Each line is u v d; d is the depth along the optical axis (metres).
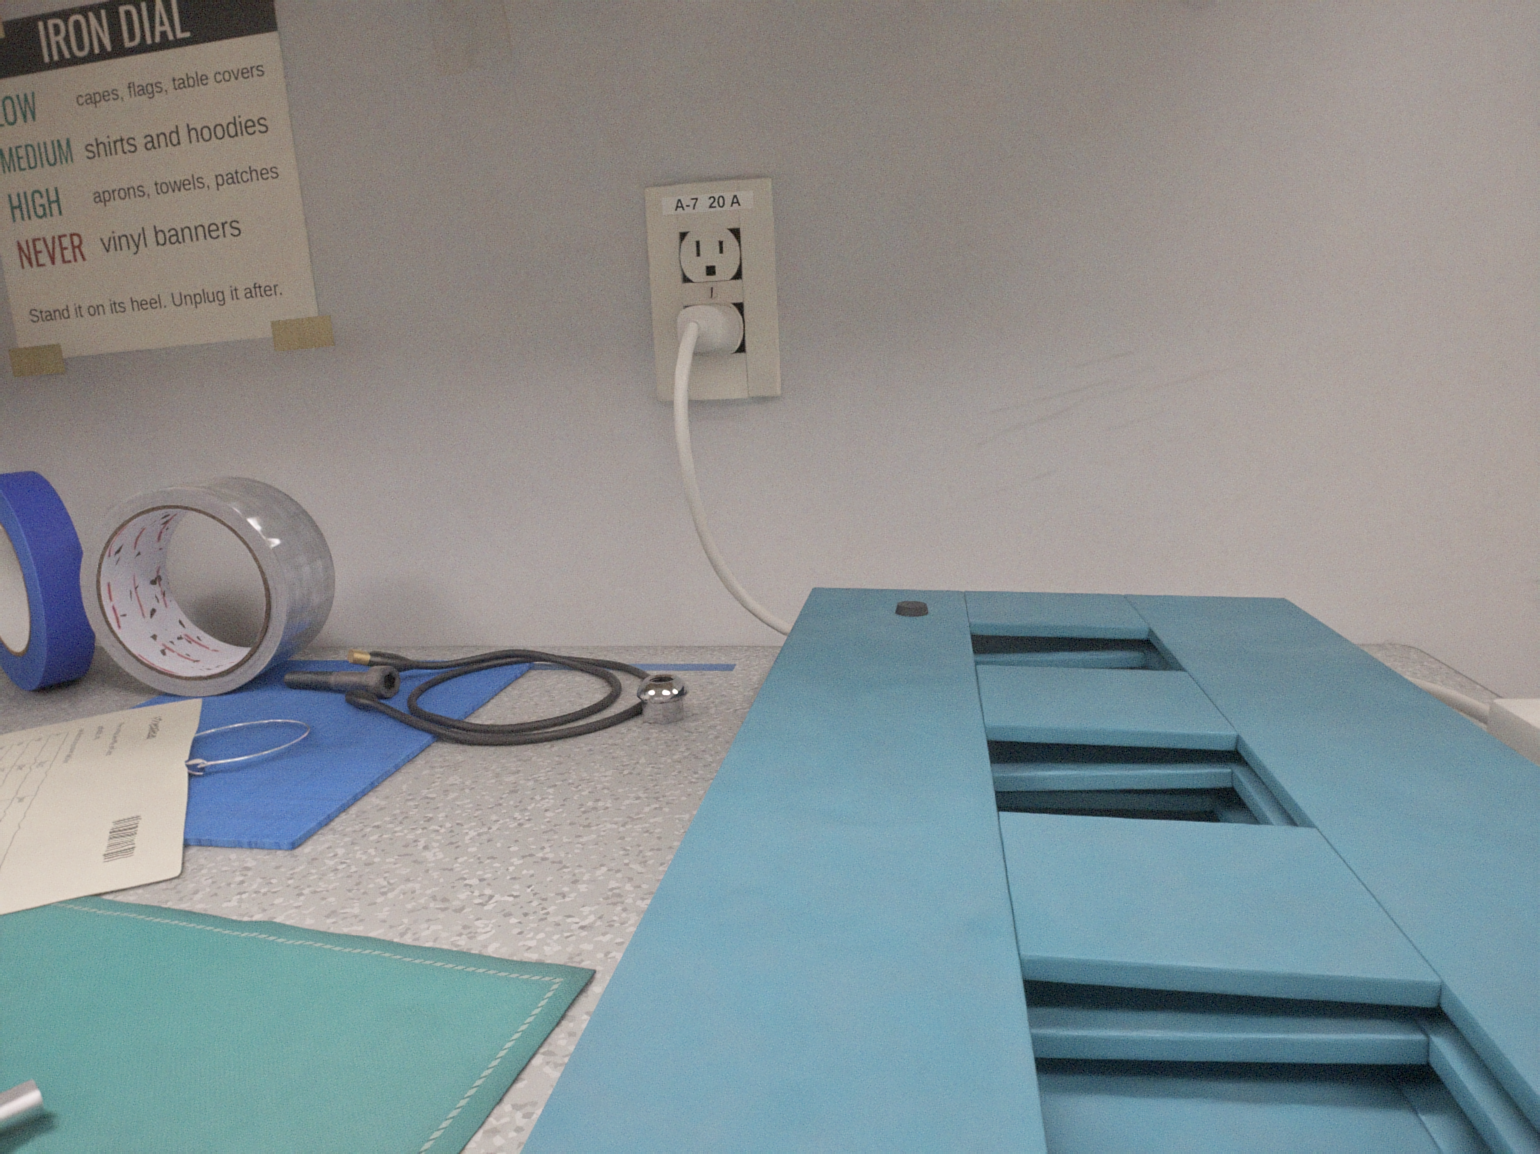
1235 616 0.444
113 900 0.312
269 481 0.614
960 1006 0.177
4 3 0.578
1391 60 0.473
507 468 0.587
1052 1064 0.208
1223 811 0.320
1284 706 0.328
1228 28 0.481
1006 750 0.339
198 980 0.266
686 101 0.529
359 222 0.571
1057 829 0.244
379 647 0.616
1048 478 0.539
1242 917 0.203
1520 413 0.495
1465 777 0.269
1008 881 0.221
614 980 0.186
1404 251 0.489
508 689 0.519
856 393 0.546
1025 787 0.319
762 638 0.584
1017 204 0.513
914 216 0.523
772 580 0.575
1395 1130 0.184
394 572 0.613
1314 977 0.184
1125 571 0.543
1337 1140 0.182
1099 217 0.508
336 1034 0.242
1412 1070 0.199
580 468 0.580
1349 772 0.274
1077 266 0.515
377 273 0.575
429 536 0.604
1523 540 0.507
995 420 0.537
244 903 0.309
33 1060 0.234
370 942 0.281
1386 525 0.516
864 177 0.522
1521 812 0.247
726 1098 0.155
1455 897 0.209
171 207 0.586
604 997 0.181
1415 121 0.476
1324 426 0.511
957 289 0.527
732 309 0.541
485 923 0.292
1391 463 0.510
